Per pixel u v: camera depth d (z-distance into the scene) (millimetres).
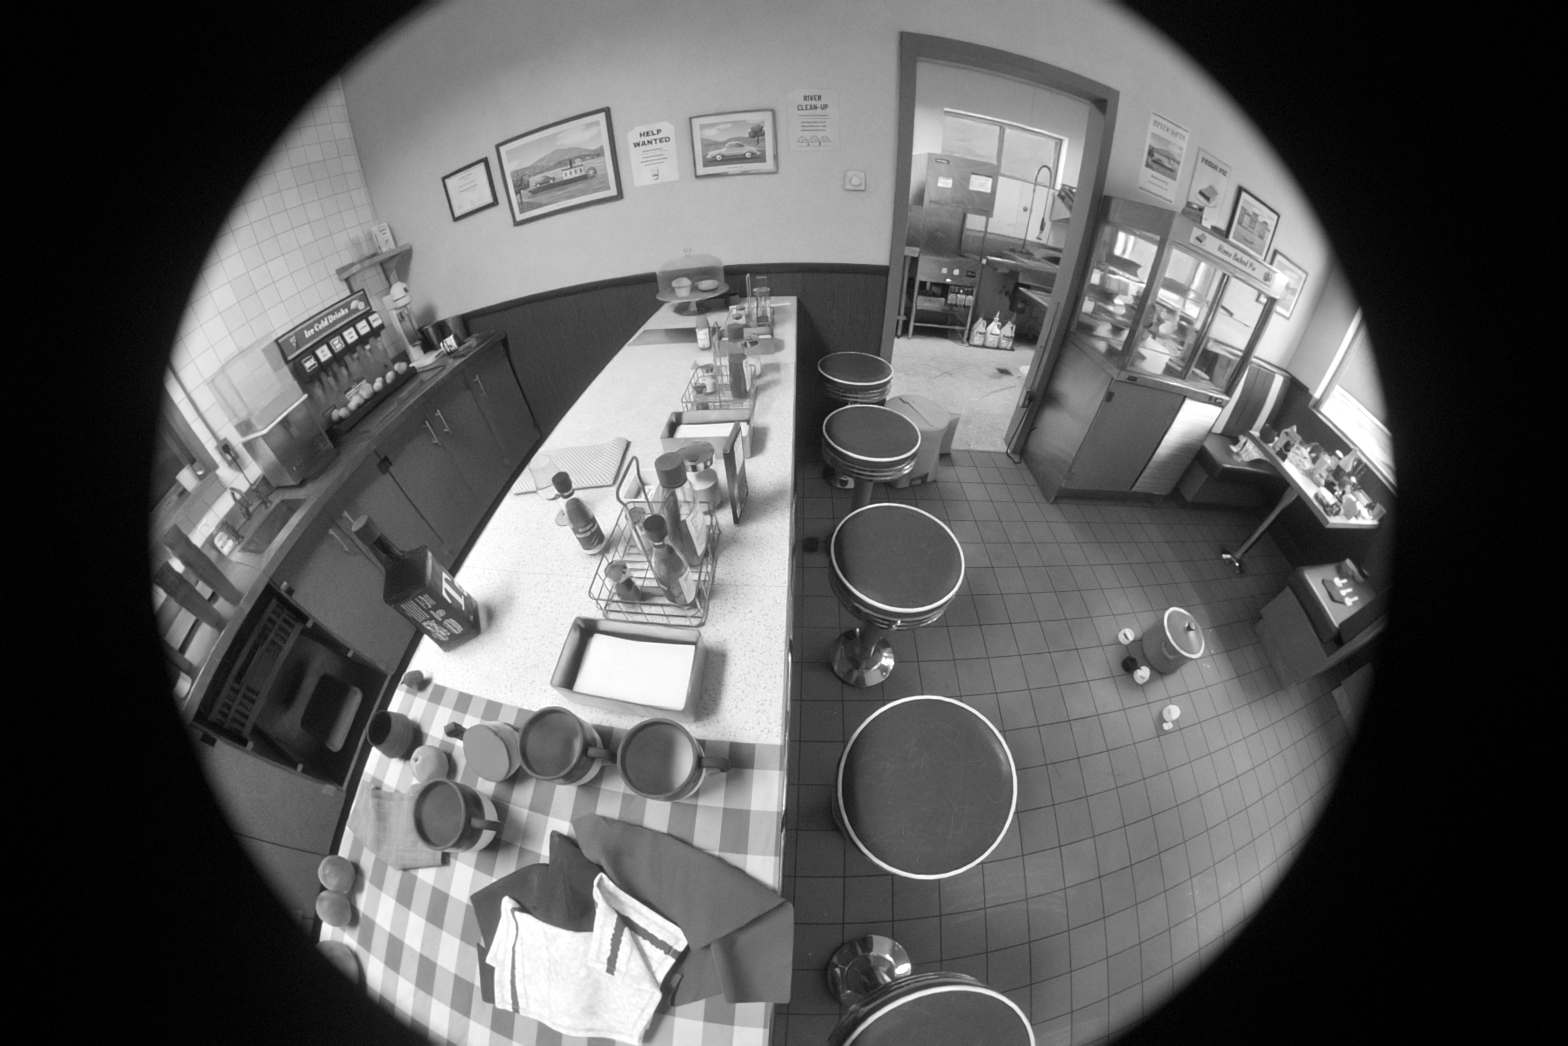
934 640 1469
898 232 1463
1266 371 1356
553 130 1113
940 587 879
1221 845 640
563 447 914
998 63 828
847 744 680
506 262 1571
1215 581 1473
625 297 1761
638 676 490
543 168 1238
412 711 444
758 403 1000
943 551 952
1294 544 1410
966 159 2287
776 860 347
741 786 409
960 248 3312
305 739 897
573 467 844
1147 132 827
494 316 1790
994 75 2003
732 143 1222
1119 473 1723
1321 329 971
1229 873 549
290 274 847
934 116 2441
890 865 501
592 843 342
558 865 319
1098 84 751
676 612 584
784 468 811
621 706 445
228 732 463
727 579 625
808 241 1544
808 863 950
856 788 594
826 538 1867
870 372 1650
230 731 482
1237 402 1543
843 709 1306
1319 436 1156
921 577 903
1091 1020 397
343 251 1102
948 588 882
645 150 1239
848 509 1994
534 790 391
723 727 463
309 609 837
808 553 1809
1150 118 770
